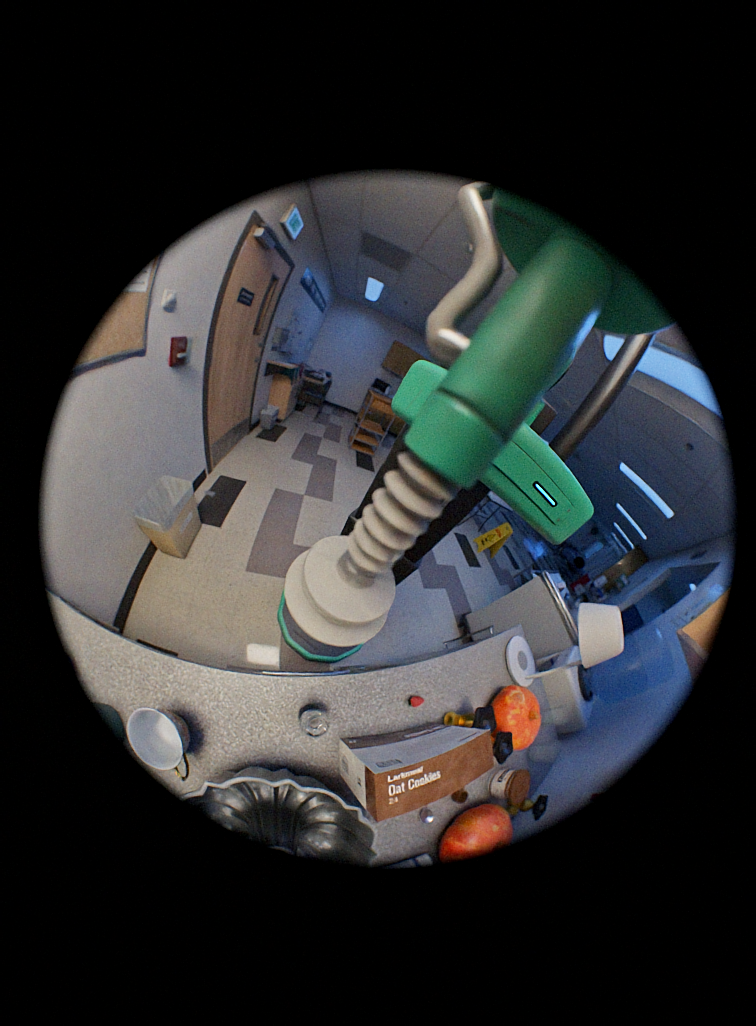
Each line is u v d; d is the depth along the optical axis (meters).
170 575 0.673
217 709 0.123
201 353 0.572
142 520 0.467
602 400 0.164
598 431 1.533
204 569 0.845
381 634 1.188
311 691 0.219
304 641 0.745
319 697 0.217
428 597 1.624
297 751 0.134
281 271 0.630
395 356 3.317
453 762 0.109
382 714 0.233
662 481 0.740
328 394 4.004
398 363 3.450
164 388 0.440
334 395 4.056
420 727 0.223
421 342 3.312
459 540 2.605
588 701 0.283
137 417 0.342
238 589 0.910
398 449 0.408
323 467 2.221
